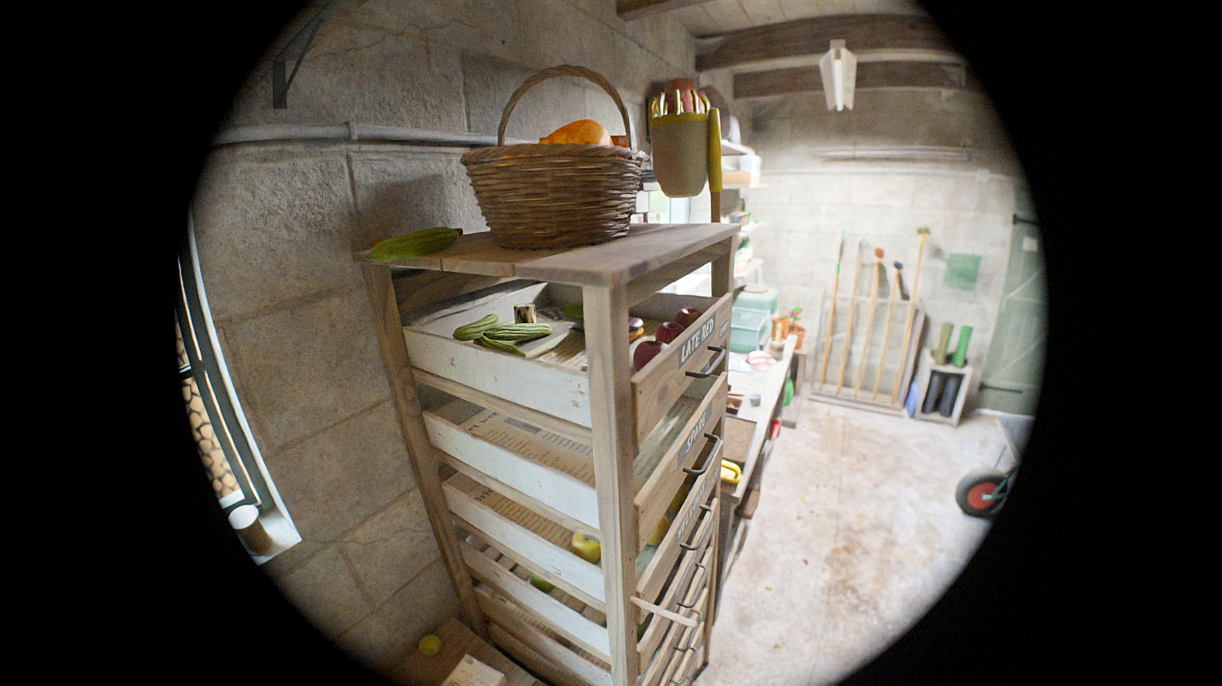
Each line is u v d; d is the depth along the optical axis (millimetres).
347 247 677
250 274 542
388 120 706
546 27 1033
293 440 622
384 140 706
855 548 1895
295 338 615
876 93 2741
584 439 549
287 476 613
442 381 714
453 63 806
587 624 724
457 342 659
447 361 691
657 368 521
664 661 824
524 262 462
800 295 3523
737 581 1799
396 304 720
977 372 2870
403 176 754
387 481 797
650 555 749
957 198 2647
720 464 981
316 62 568
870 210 3021
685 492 846
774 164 3319
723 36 1894
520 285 1091
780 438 2906
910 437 2751
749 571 1847
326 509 679
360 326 718
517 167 482
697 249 598
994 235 2560
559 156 484
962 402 2697
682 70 1882
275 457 595
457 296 911
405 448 831
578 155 501
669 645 832
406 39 701
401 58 702
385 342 713
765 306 2881
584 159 508
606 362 434
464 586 943
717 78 2370
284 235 580
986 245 2613
